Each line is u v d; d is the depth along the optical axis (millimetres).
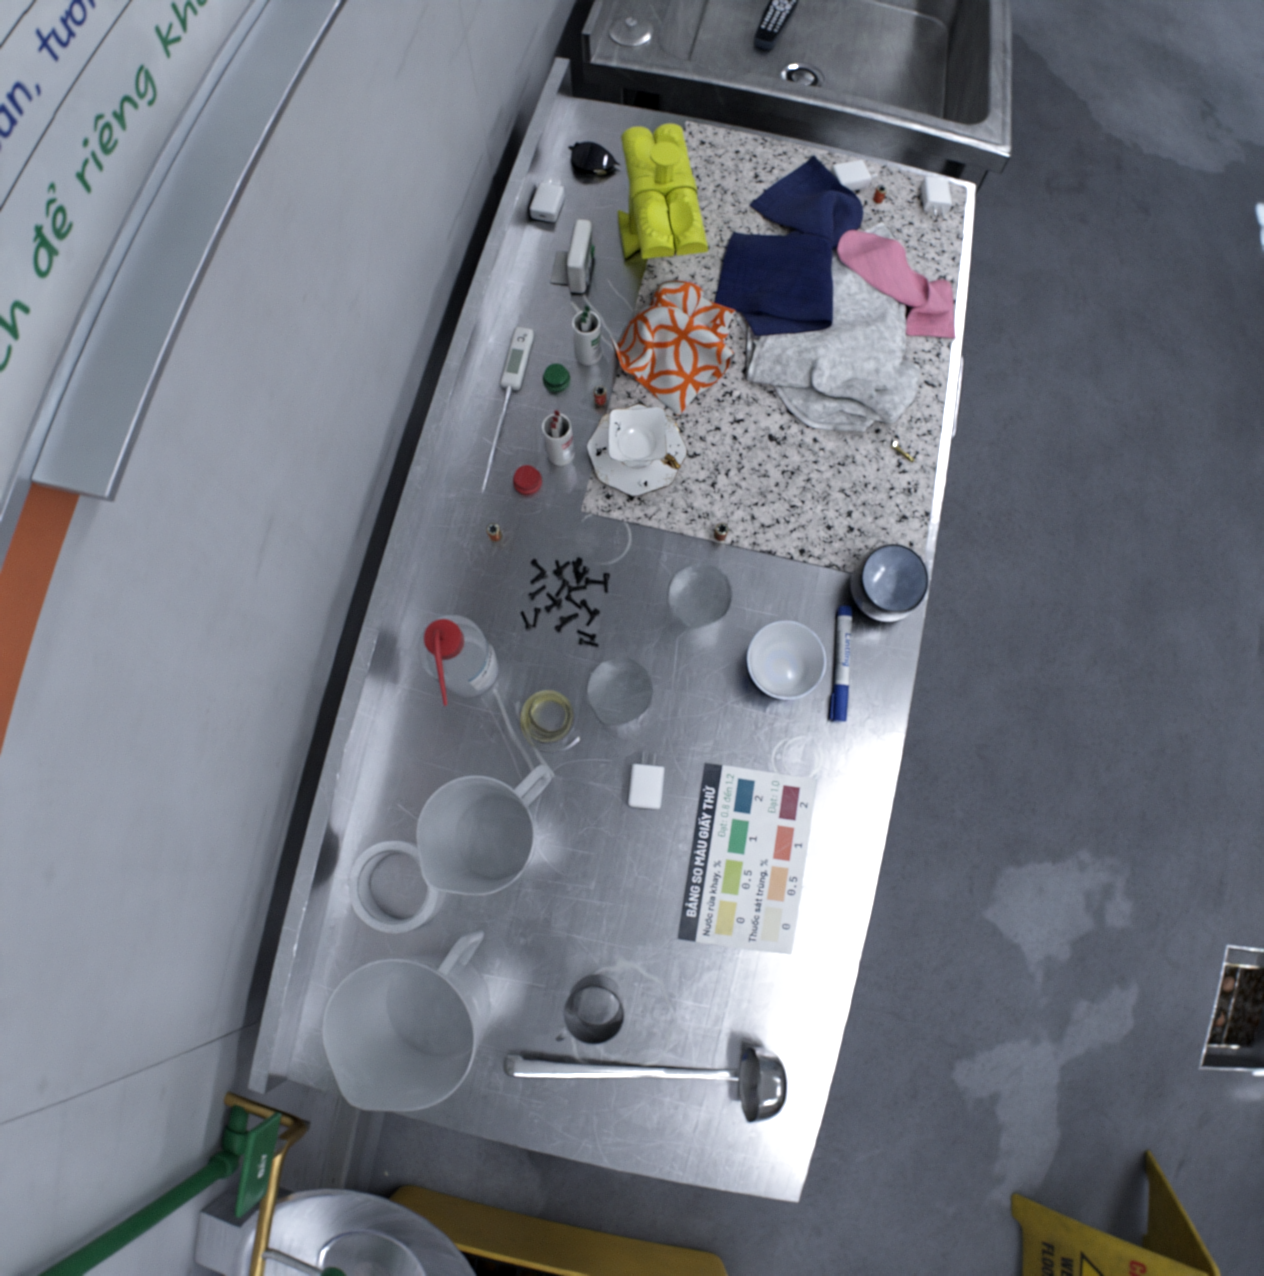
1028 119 2365
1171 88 2426
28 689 538
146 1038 772
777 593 1127
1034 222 2281
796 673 1095
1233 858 1919
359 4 720
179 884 806
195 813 818
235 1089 1020
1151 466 2129
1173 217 2302
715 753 1086
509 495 1154
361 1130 1736
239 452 762
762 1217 1764
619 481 1147
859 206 1231
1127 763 1972
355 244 881
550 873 1056
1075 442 2140
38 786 565
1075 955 1880
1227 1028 1947
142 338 490
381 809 1071
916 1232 1748
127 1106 741
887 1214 1760
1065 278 2243
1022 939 1891
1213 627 2040
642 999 1025
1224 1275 1673
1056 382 2175
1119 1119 1792
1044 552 2079
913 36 1677
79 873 631
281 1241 944
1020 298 2227
